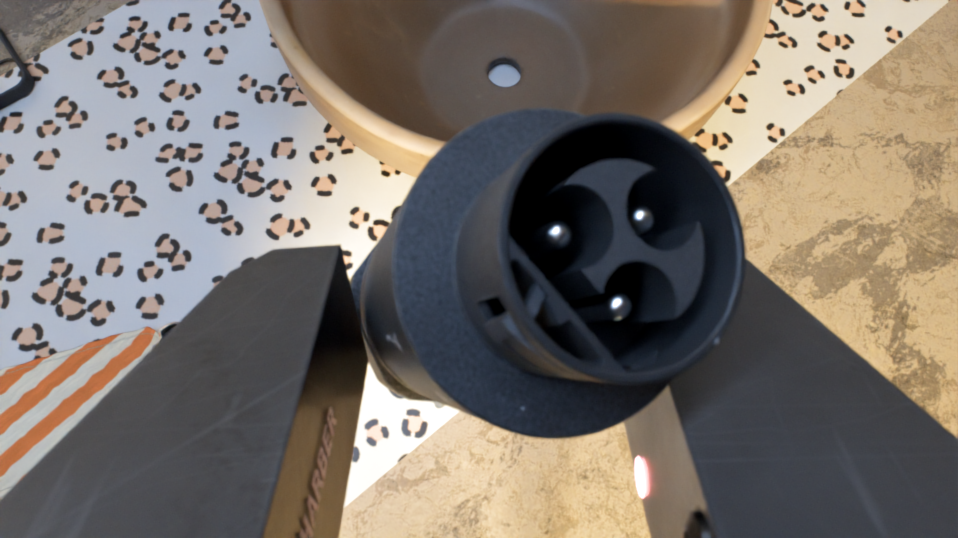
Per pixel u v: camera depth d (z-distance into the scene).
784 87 0.466
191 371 0.074
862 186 0.444
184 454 0.065
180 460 0.065
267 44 0.466
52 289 0.405
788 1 0.490
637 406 0.068
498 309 0.062
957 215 0.439
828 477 0.060
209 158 0.436
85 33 0.465
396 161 0.319
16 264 0.410
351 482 0.374
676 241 0.057
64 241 0.415
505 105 0.445
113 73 0.455
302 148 0.441
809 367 0.070
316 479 0.075
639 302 0.060
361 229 0.423
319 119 0.448
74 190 0.426
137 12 0.472
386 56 0.428
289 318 0.080
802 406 0.066
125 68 0.457
